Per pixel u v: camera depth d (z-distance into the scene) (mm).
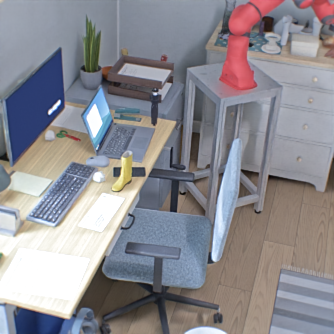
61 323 2850
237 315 3098
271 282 3303
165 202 3839
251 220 3733
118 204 2607
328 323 3075
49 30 3192
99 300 3136
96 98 2971
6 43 2780
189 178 2921
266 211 3813
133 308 2971
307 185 4066
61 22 3319
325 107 3683
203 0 4005
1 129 2891
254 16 3082
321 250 3537
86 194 2657
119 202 2619
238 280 3303
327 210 3852
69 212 2550
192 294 3202
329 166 3896
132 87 3568
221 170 3944
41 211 2513
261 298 3202
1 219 2393
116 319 3038
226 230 2477
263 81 3341
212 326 3031
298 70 3601
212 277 3313
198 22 4098
